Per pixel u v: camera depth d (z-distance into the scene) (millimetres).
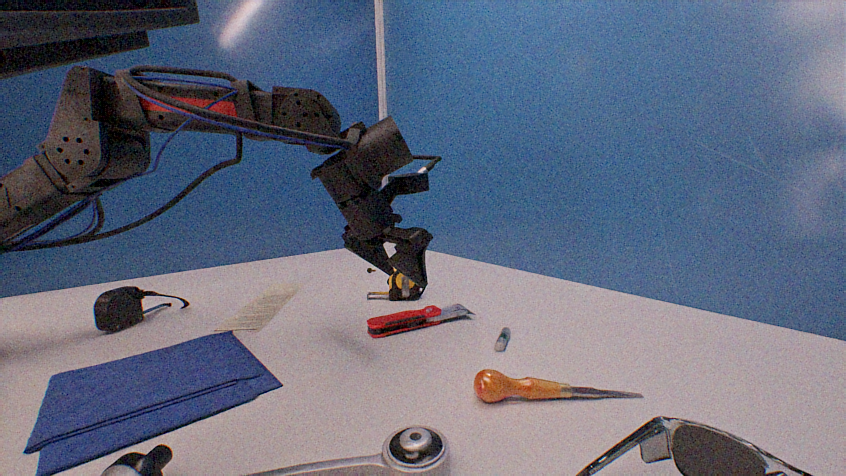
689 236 631
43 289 828
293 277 900
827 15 483
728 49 563
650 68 647
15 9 106
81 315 672
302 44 1104
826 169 500
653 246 677
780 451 310
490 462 306
